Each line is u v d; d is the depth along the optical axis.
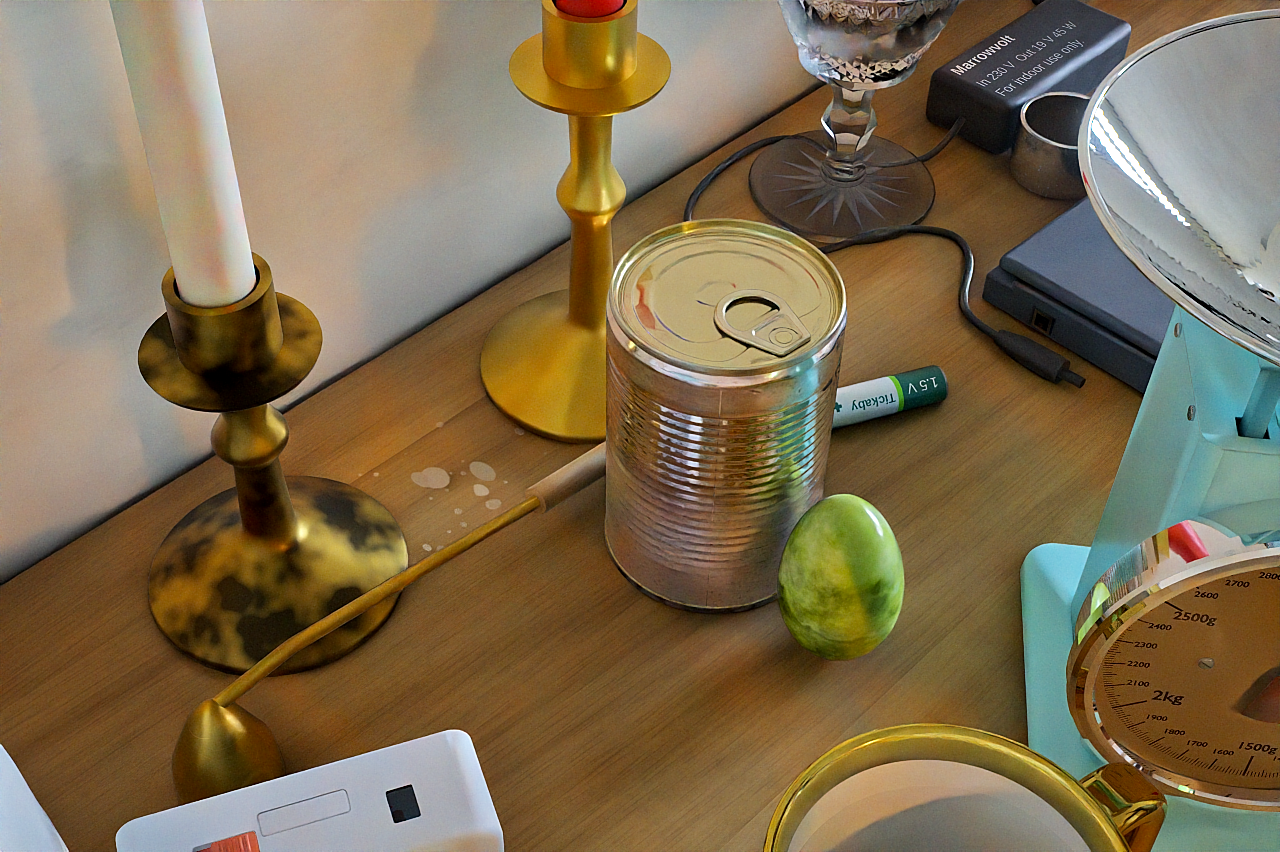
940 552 0.565
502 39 0.604
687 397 0.477
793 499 0.517
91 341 0.532
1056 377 0.622
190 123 0.414
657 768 0.500
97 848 0.477
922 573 0.558
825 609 0.501
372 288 0.621
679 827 0.485
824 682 0.524
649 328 0.486
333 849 0.380
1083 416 0.615
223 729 0.469
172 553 0.548
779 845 0.380
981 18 0.822
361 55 0.556
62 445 0.546
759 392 0.475
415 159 0.602
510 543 0.565
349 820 0.386
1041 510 0.580
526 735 0.508
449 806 0.389
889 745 0.401
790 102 0.774
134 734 0.506
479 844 0.386
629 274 0.503
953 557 0.563
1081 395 0.623
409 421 0.608
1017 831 0.410
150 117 0.412
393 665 0.527
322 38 0.539
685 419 0.483
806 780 0.391
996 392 0.624
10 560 0.555
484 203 0.645
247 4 0.509
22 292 0.502
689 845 0.481
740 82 0.734
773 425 0.486
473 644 0.533
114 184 0.507
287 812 0.387
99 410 0.550
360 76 0.560
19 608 0.541
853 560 0.495
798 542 0.504
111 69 0.484
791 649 0.534
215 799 0.389
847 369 0.632
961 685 0.524
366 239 0.605
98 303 0.526
